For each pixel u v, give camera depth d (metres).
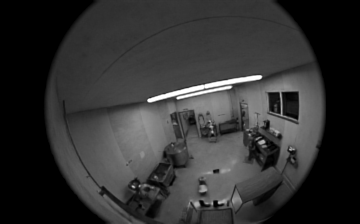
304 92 0.546
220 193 1.485
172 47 0.362
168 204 1.359
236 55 0.532
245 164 2.235
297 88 0.725
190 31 0.261
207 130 5.795
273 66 0.794
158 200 1.393
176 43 0.334
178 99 5.962
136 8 0.098
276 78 1.360
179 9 0.142
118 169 1.246
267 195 0.566
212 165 2.860
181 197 1.618
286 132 1.147
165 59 0.474
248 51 0.447
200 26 0.234
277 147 1.390
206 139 5.301
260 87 2.263
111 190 0.775
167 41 0.304
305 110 0.556
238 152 3.077
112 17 0.087
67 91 0.213
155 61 0.464
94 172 0.681
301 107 0.668
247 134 2.907
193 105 5.785
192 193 1.729
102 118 1.290
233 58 0.594
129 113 2.150
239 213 0.633
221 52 0.482
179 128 6.213
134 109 2.381
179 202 1.429
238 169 2.161
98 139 1.072
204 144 4.741
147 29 0.199
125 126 1.908
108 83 0.494
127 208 0.196
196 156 3.764
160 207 1.230
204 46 0.396
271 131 1.717
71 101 0.351
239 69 0.979
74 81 0.208
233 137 4.506
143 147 2.349
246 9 0.109
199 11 0.155
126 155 1.643
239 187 0.947
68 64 0.099
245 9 0.111
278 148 1.332
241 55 0.528
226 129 5.394
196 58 0.547
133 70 0.479
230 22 0.198
